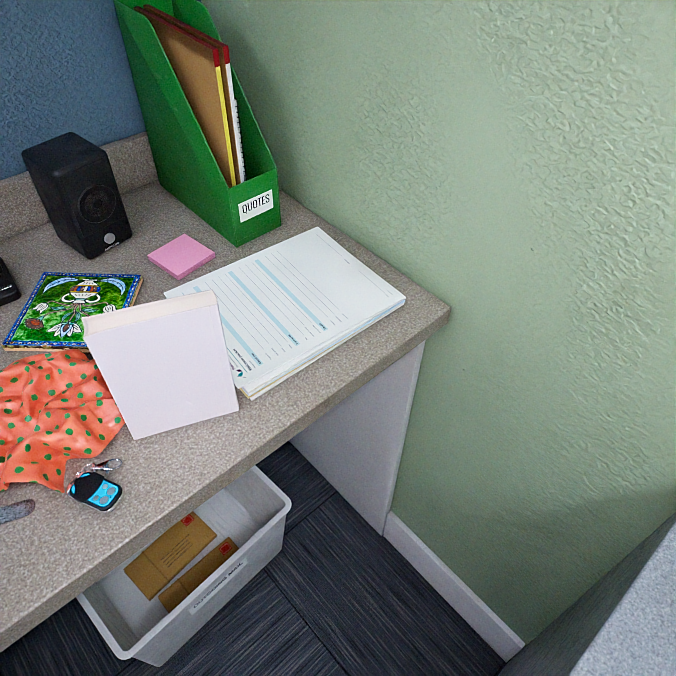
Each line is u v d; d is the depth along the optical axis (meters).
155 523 0.590
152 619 1.344
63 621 1.340
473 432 0.950
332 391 0.710
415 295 0.838
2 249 0.885
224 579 1.238
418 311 0.815
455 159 0.681
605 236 0.581
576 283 0.638
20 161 0.868
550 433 0.802
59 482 0.603
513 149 0.612
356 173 0.839
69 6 0.795
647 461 0.690
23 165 0.875
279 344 0.732
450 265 0.784
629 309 0.602
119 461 0.634
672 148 0.490
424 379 0.984
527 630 1.170
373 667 1.292
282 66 0.845
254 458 0.662
